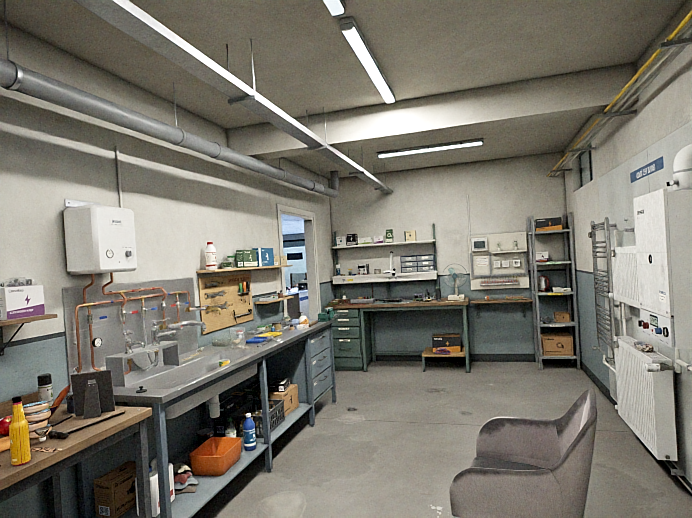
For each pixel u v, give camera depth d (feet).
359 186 21.676
